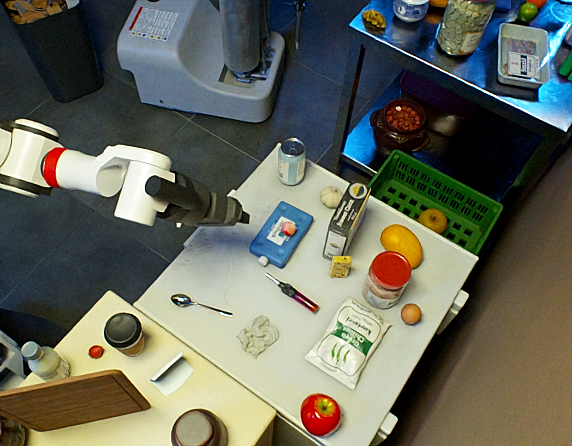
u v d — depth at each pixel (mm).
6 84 2645
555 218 1065
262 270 1279
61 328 1897
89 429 1021
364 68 2786
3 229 2264
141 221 915
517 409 564
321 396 1084
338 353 1163
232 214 1061
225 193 2390
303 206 1368
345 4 3016
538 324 693
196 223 1028
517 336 766
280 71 2620
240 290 1253
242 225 1335
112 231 2278
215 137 2536
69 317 2092
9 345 1428
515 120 1600
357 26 1676
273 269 1281
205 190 1023
